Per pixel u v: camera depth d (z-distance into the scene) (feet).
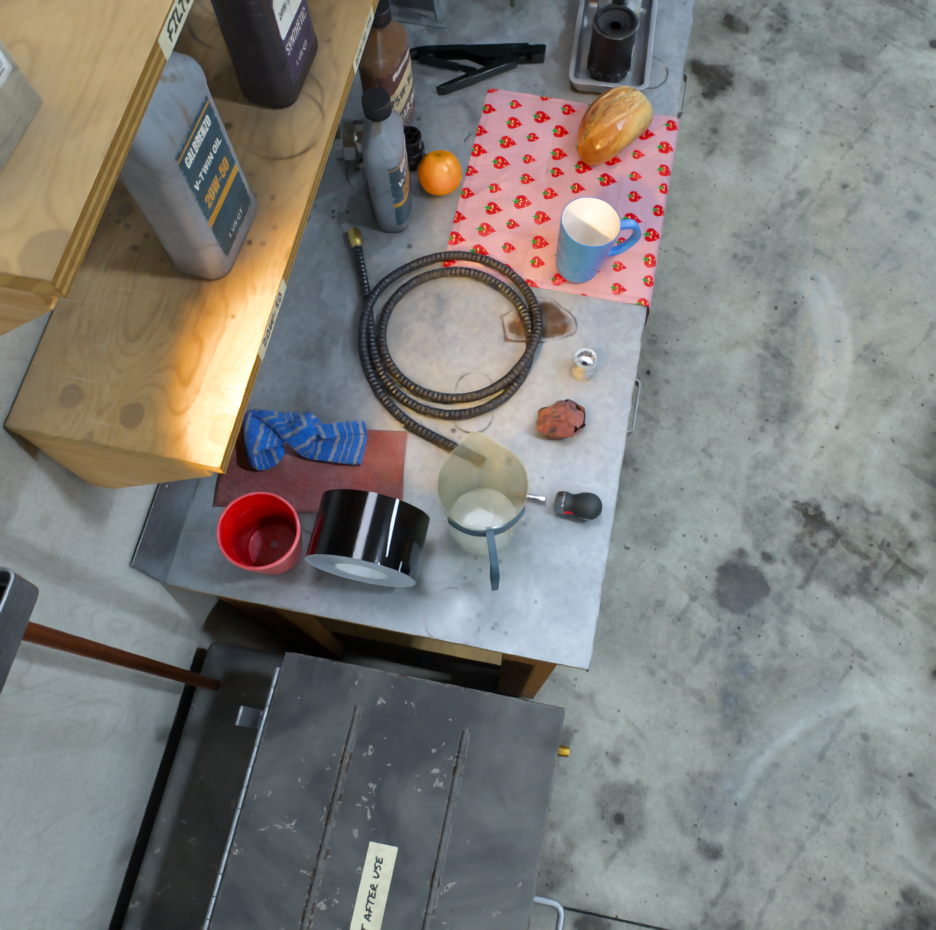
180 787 3.954
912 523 6.917
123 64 1.646
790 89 8.425
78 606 3.086
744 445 7.145
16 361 2.472
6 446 2.501
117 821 3.776
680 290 7.650
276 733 3.515
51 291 1.520
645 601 6.698
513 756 3.486
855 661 6.544
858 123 8.285
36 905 3.196
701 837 6.121
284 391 4.061
